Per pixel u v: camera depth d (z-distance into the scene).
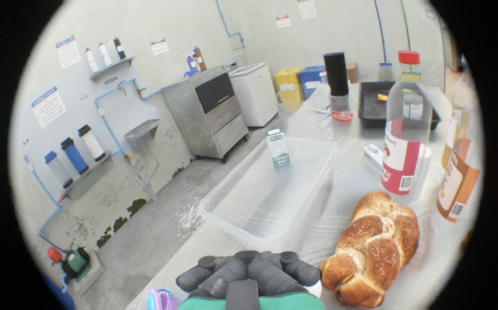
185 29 2.149
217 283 0.112
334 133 0.607
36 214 1.022
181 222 1.617
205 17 2.355
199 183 2.038
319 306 0.085
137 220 1.800
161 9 1.821
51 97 1.106
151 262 1.310
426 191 0.309
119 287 1.132
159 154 2.124
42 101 1.035
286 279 0.111
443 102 0.533
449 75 2.415
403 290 0.189
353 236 0.251
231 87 2.108
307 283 0.114
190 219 1.620
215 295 0.104
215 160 2.340
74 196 1.367
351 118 0.636
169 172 2.250
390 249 0.204
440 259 0.188
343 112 0.689
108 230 1.656
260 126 2.656
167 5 1.866
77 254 1.171
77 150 1.299
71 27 1.081
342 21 1.980
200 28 2.327
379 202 0.296
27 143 0.953
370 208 0.293
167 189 2.125
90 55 1.264
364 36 1.941
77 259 1.149
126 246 1.515
